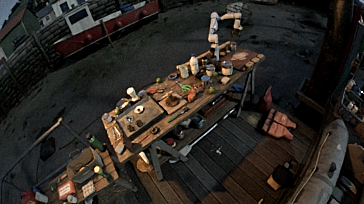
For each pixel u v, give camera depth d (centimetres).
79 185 115.2
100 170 107.8
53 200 101.5
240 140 175.7
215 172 154.5
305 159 130.2
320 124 157.9
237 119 198.5
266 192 123.3
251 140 171.2
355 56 95.9
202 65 165.3
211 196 136.1
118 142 112.3
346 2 59.7
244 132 181.6
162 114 121.5
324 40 131.9
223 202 128.5
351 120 94.9
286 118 169.9
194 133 166.6
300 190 73.2
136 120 125.0
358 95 106.2
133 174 171.0
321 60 150.8
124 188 145.6
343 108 106.1
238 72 144.0
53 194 107.1
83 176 114.8
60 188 106.4
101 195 141.0
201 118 164.2
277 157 145.8
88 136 124.9
